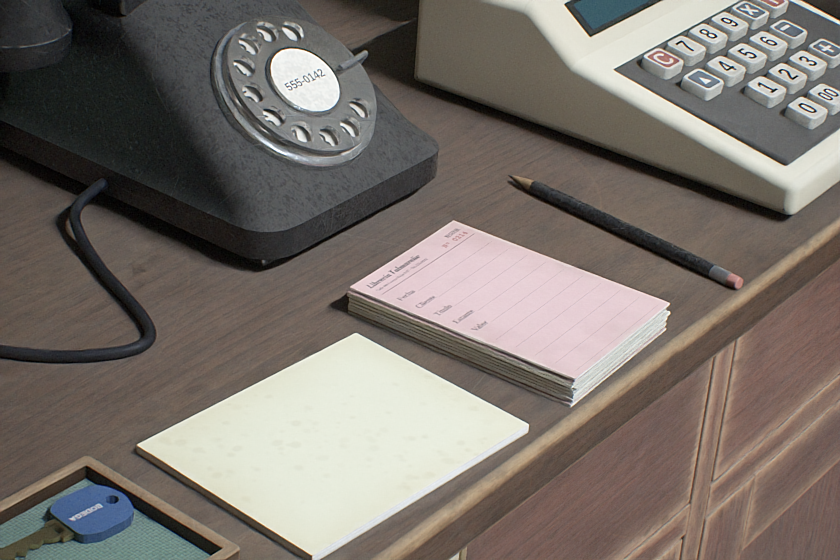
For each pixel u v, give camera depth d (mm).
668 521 1039
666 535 1042
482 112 1138
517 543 895
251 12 1015
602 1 1122
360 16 1255
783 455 1149
